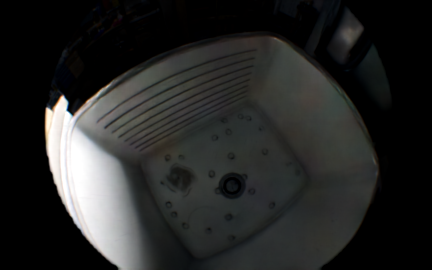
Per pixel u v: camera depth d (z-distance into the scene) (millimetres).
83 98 1227
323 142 269
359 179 141
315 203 235
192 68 233
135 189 265
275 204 335
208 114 411
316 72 213
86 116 143
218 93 347
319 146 287
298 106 312
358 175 151
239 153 414
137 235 148
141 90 204
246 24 1633
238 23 1384
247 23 1602
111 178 196
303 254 97
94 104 146
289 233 196
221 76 300
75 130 125
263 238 238
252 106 501
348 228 64
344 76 377
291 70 277
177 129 383
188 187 357
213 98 361
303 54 216
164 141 392
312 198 268
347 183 180
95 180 140
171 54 181
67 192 51
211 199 344
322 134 265
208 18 1131
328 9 208
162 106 272
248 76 364
